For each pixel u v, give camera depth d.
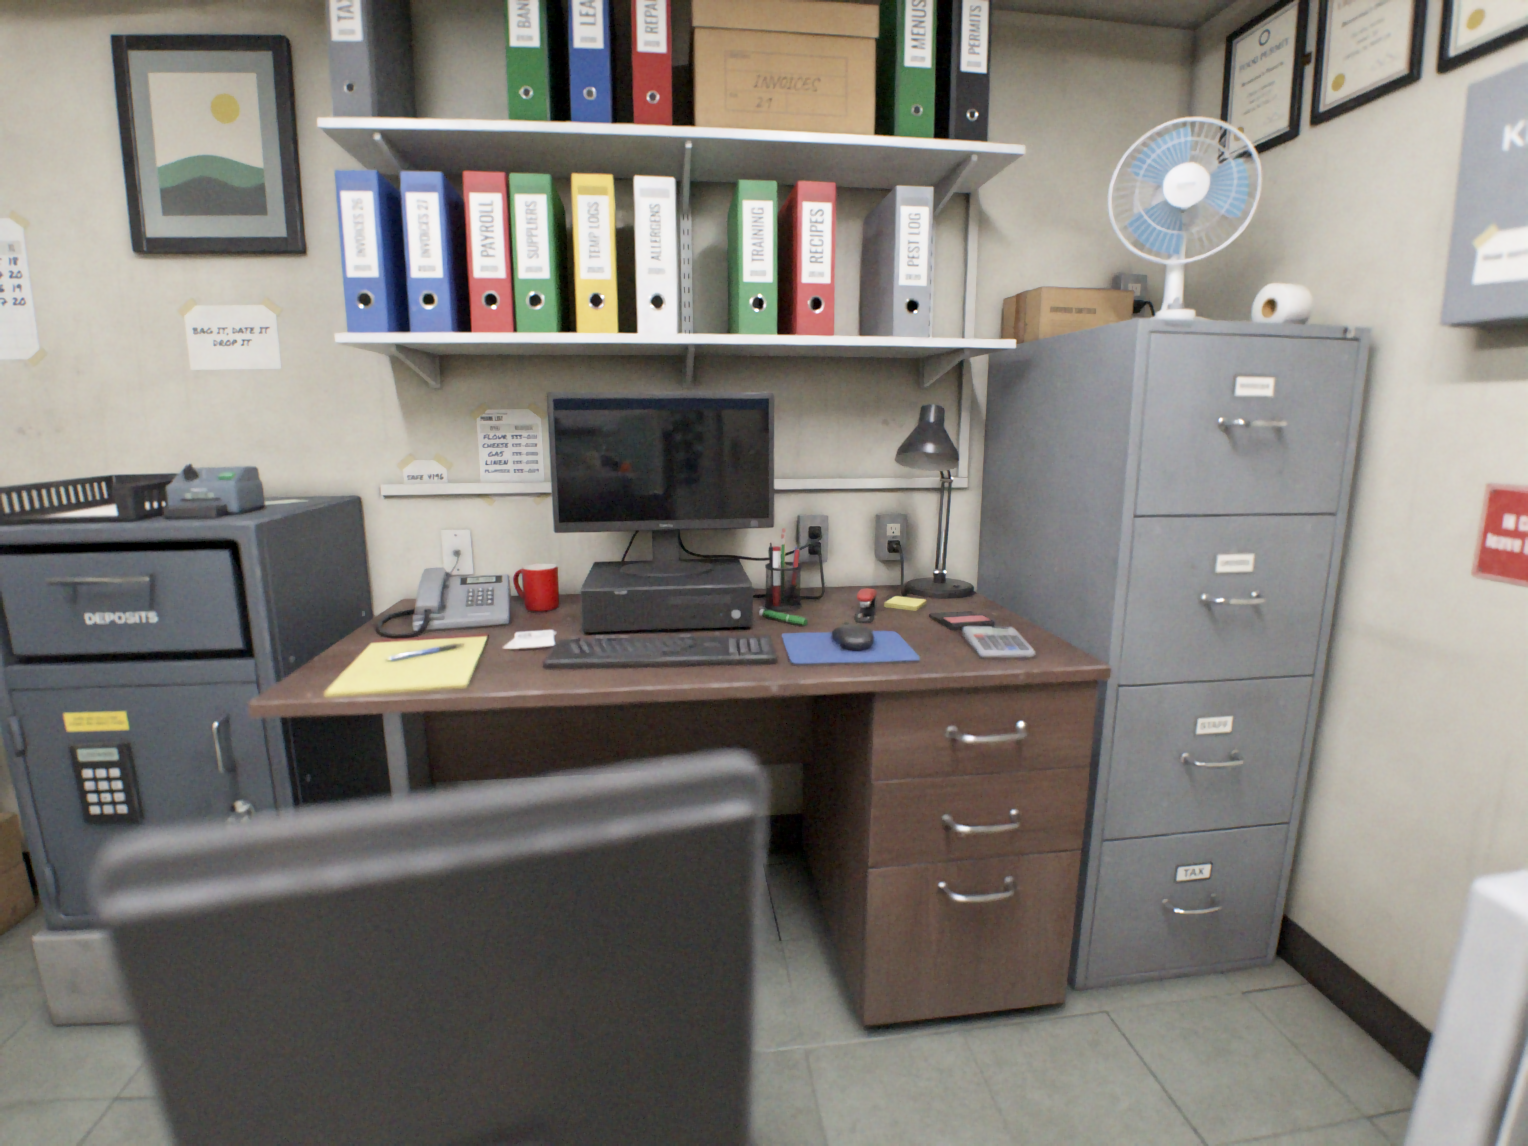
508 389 1.741
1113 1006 1.473
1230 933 1.541
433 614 1.520
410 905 0.465
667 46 1.394
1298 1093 1.256
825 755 1.683
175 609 1.289
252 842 0.452
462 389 1.728
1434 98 1.207
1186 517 1.342
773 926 1.731
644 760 1.787
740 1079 0.598
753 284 1.495
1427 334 1.247
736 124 1.429
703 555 1.748
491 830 0.497
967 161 1.530
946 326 1.840
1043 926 1.403
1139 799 1.445
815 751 1.801
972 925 1.381
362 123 1.342
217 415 1.670
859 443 1.869
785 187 1.731
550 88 1.428
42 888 1.348
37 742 1.299
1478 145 1.060
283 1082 0.468
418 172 1.379
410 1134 0.510
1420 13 1.204
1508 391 1.120
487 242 1.414
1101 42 1.754
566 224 1.687
